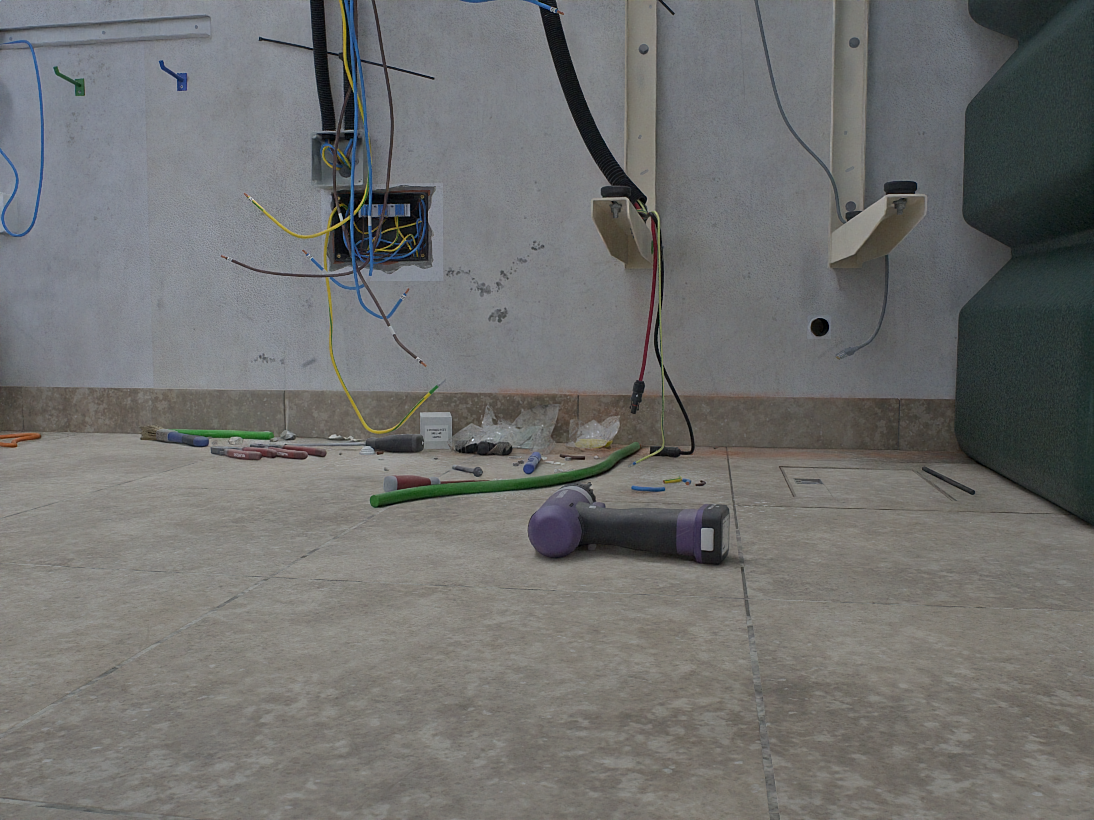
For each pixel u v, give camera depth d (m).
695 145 1.899
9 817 0.491
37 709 0.629
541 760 0.563
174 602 0.871
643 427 1.953
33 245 2.130
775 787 0.531
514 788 0.529
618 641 0.772
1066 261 1.361
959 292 1.850
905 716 0.624
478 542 1.111
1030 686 0.673
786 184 1.880
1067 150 1.206
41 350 2.150
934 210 1.843
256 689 0.668
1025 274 1.510
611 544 1.050
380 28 1.970
